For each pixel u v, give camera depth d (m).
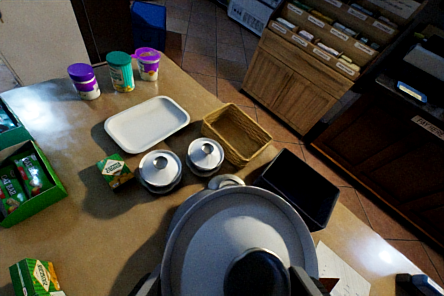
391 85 1.300
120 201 0.460
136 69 0.751
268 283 0.102
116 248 0.405
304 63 1.630
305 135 2.114
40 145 0.495
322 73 1.573
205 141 0.549
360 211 1.692
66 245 0.390
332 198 0.543
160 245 0.426
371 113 1.431
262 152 0.649
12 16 1.217
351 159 1.708
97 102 0.616
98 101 0.619
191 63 2.423
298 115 1.909
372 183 1.681
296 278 0.107
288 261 0.120
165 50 2.462
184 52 2.533
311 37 1.582
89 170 0.486
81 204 0.438
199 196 0.161
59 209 0.423
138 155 0.541
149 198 0.480
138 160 0.532
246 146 0.643
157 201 0.480
